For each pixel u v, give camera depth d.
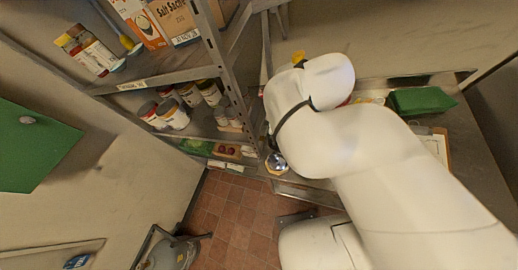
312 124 0.122
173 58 0.395
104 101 0.698
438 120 0.463
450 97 0.452
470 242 0.073
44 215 0.606
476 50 0.416
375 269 0.126
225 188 1.570
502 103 0.395
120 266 0.937
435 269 0.077
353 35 0.469
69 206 0.672
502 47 0.396
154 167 1.059
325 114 0.128
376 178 0.102
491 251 0.069
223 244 1.293
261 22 0.491
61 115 0.608
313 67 0.155
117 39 0.743
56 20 0.559
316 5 0.432
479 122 0.438
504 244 0.070
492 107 0.414
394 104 0.536
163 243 1.051
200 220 1.488
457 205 0.080
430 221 0.082
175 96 0.906
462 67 0.460
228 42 0.310
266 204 1.330
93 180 0.740
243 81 0.793
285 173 0.558
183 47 0.413
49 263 0.629
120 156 0.839
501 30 0.370
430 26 0.401
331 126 0.116
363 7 0.406
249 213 1.345
